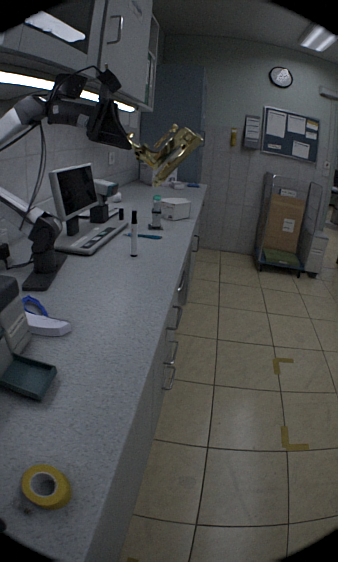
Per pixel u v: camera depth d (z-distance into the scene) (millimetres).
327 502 731
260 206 2889
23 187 845
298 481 878
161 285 634
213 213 3044
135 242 744
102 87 441
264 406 1316
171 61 2223
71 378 372
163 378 1077
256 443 1107
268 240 2952
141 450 722
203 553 609
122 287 616
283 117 2308
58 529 168
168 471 982
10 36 224
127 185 1882
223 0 1151
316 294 2441
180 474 969
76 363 401
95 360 412
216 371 1559
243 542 640
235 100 2348
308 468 932
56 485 202
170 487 908
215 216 3057
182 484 923
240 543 637
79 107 453
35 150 852
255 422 1224
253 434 1157
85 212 1114
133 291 603
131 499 644
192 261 2039
